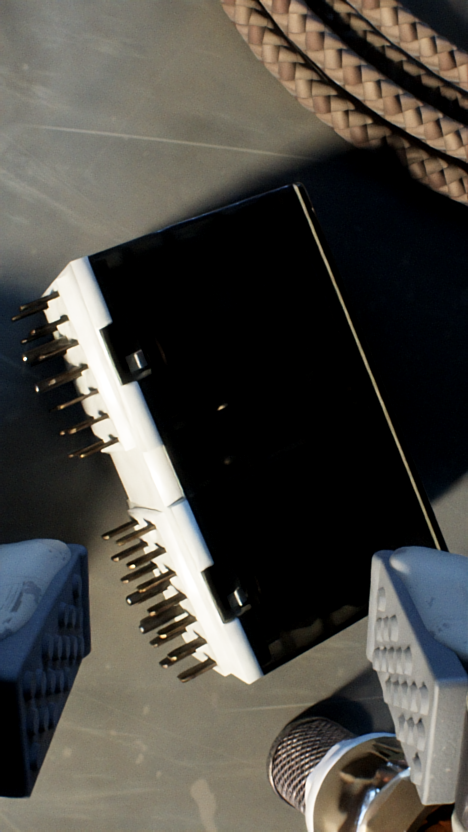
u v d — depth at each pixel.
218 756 0.223
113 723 0.213
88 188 0.222
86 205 0.222
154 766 0.216
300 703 0.233
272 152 0.244
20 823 0.201
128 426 0.188
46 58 0.220
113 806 0.210
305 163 0.247
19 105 0.216
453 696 0.086
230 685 0.226
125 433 0.188
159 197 0.230
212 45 0.239
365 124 0.235
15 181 0.215
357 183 0.253
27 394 0.212
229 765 0.224
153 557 0.191
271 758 0.224
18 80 0.217
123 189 0.226
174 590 0.201
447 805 0.190
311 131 0.249
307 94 0.232
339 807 0.181
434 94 0.235
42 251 0.216
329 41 0.218
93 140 0.224
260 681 0.229
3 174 0.214
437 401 0.258
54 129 0.220
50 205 0.218
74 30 0.224
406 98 0.223
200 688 0.223
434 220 0.263
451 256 0.264
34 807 0.203
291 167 0.245
